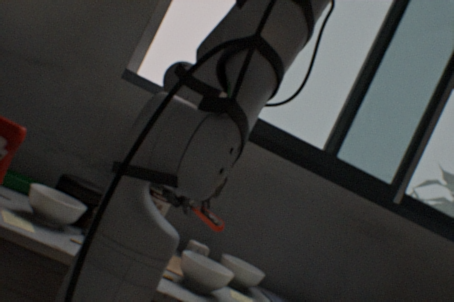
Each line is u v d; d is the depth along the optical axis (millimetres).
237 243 1817
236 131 656
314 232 1868
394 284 1938
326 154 1992
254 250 1830
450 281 1981
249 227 1822
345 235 1890
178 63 1063
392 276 1935
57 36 1667
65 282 650
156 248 638
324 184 1864
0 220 1159
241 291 1608
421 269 1955
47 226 1294
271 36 740
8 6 1635
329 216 1875
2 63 1642
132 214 632
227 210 1804
